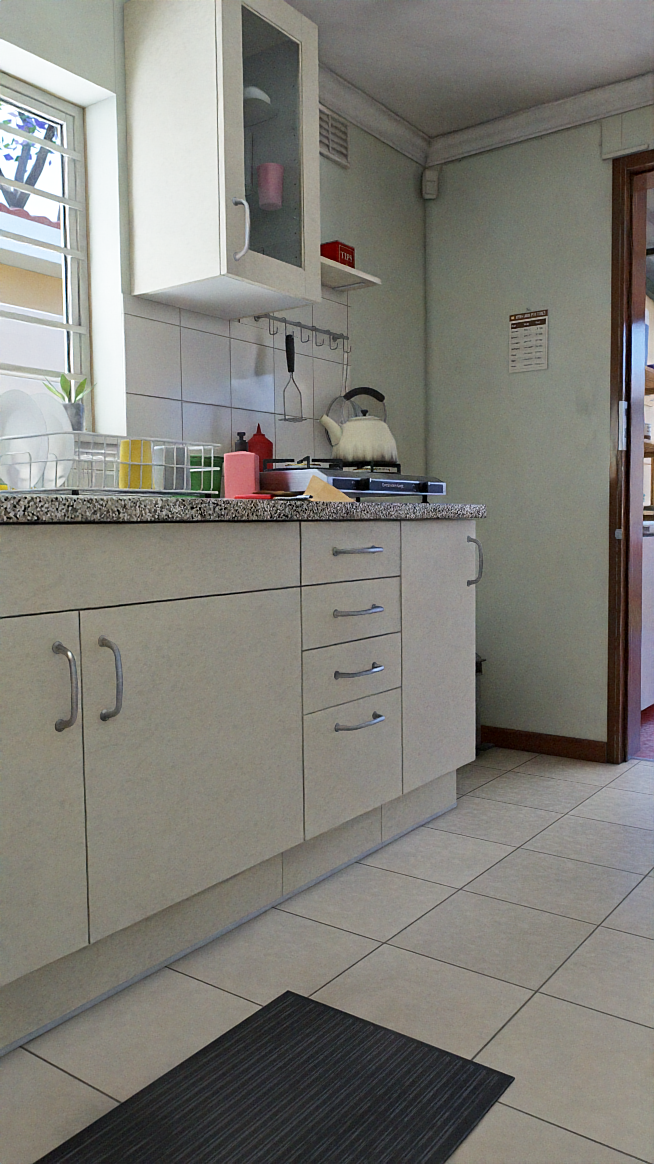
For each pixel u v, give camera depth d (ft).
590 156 10.152
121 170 7.464
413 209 11.200
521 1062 4.706
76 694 4.704
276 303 7.904
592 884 6.985
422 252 11.406
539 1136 4.140
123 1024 5.109
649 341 19.011
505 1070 4.639
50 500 4.607
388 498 10.934
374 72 9.455
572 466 10.492
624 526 10.256
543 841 7.930
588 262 10.238
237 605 5.921
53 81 7.166
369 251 10.444
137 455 5.863
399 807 8.071
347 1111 4.309
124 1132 4.179
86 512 4.794
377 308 10.615
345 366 10.081
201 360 8.247
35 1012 4.993
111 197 7.497
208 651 5.713
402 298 11.055
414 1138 4.115
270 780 6.252
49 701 4.750
